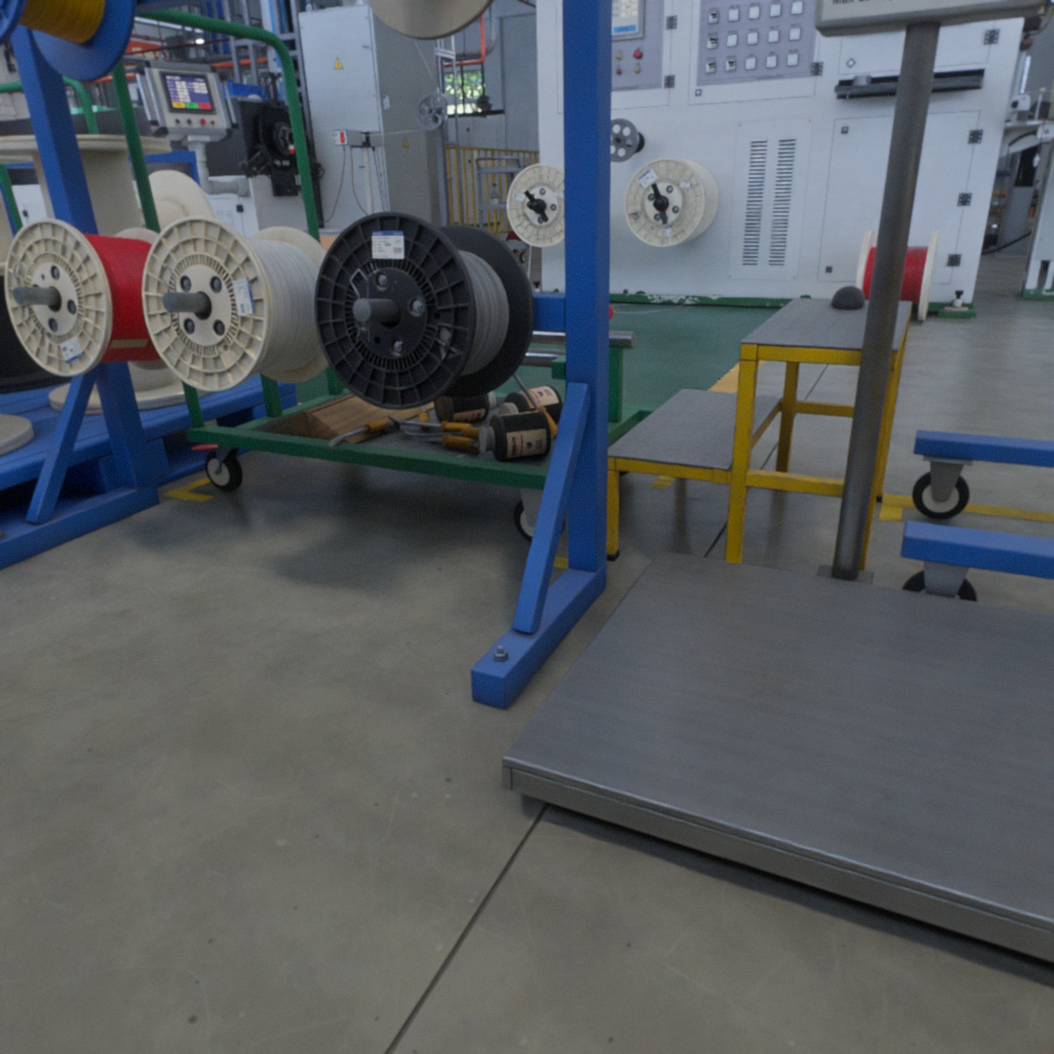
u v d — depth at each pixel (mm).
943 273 3803
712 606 1113
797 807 751
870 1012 639
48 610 1311
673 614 1095
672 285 4379
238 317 1146
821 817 738
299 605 1302
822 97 3754
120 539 1578
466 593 1324
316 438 1690
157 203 2828
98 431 1761
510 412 1670
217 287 1152
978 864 683
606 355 1164
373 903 751
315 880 778
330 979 680
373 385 1078
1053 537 1461
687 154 4101
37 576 1432
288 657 1156
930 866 682
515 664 1033
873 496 1182
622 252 4432
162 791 902
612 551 1414
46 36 1313
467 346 995
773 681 941
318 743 973
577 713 895
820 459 1907
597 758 824
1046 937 636
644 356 3093
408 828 838
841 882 702
